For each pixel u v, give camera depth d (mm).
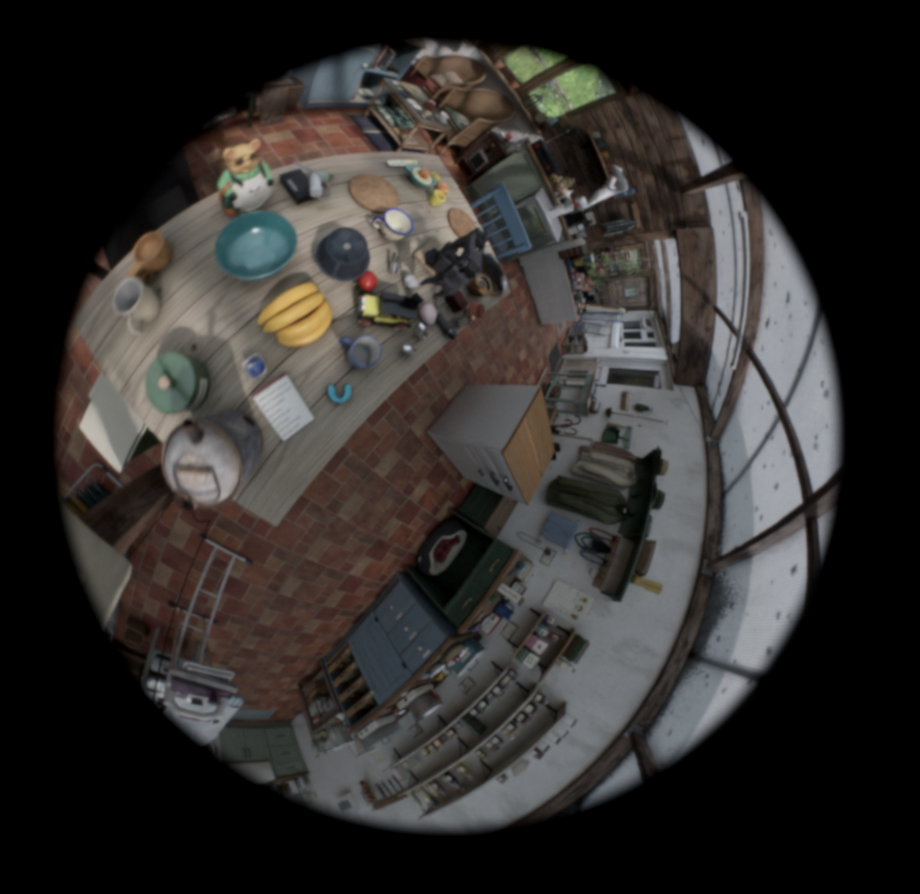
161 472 289
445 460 1867
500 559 1383
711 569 565
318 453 489
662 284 1969
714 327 914
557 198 984
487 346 1968
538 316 2642
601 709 425
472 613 1150
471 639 1217
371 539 1470
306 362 423
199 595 521
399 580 1615
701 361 1262
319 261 328
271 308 288
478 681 997
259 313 314
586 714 448
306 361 423
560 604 1208
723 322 725
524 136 672
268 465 398
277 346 364
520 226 654
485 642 1256
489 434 1233
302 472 464
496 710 741
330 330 444
